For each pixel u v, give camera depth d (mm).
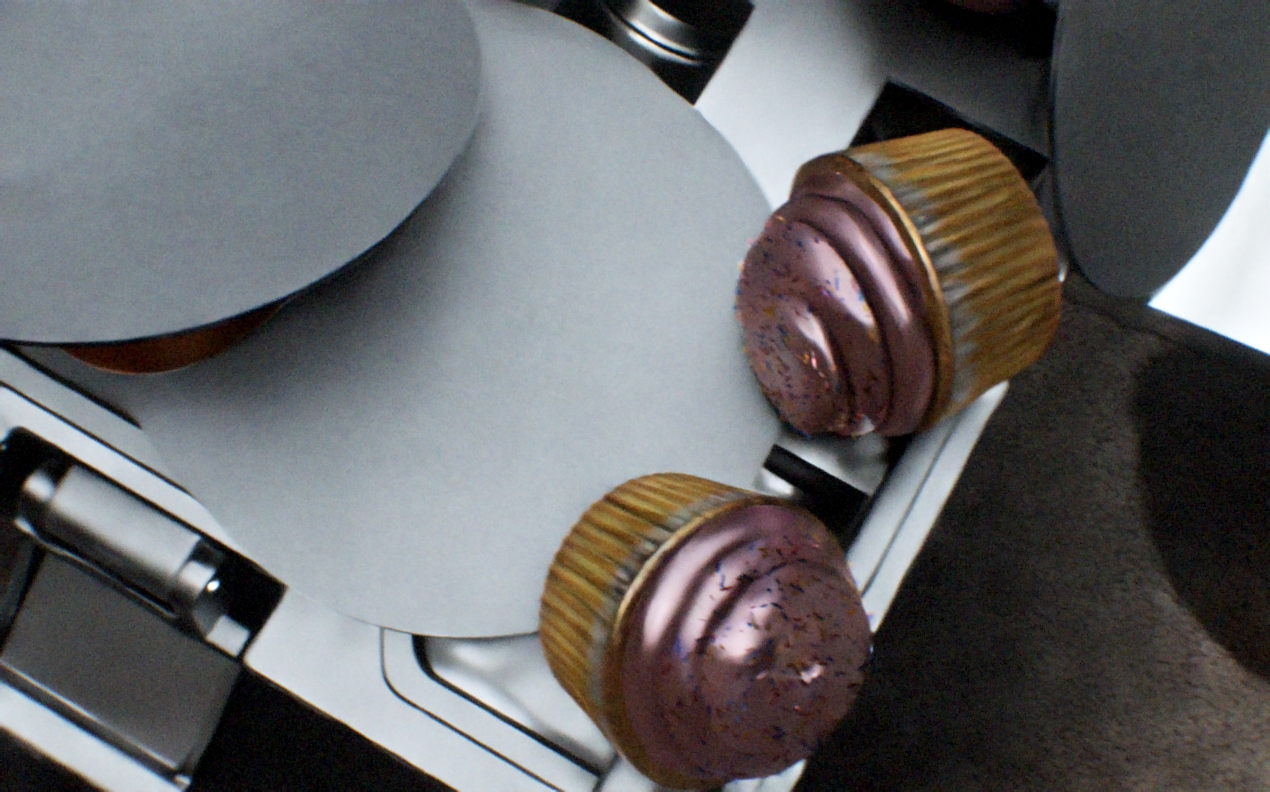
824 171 373
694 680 334
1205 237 470
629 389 400
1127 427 462
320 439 396
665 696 336
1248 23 450
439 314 406
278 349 403
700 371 402
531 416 398
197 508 398
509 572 387
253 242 357
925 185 359
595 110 422
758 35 434
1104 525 456
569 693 369
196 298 347
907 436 405
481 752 384
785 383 372
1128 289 440
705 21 455
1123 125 409
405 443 396
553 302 407
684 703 335
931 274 350
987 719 445
